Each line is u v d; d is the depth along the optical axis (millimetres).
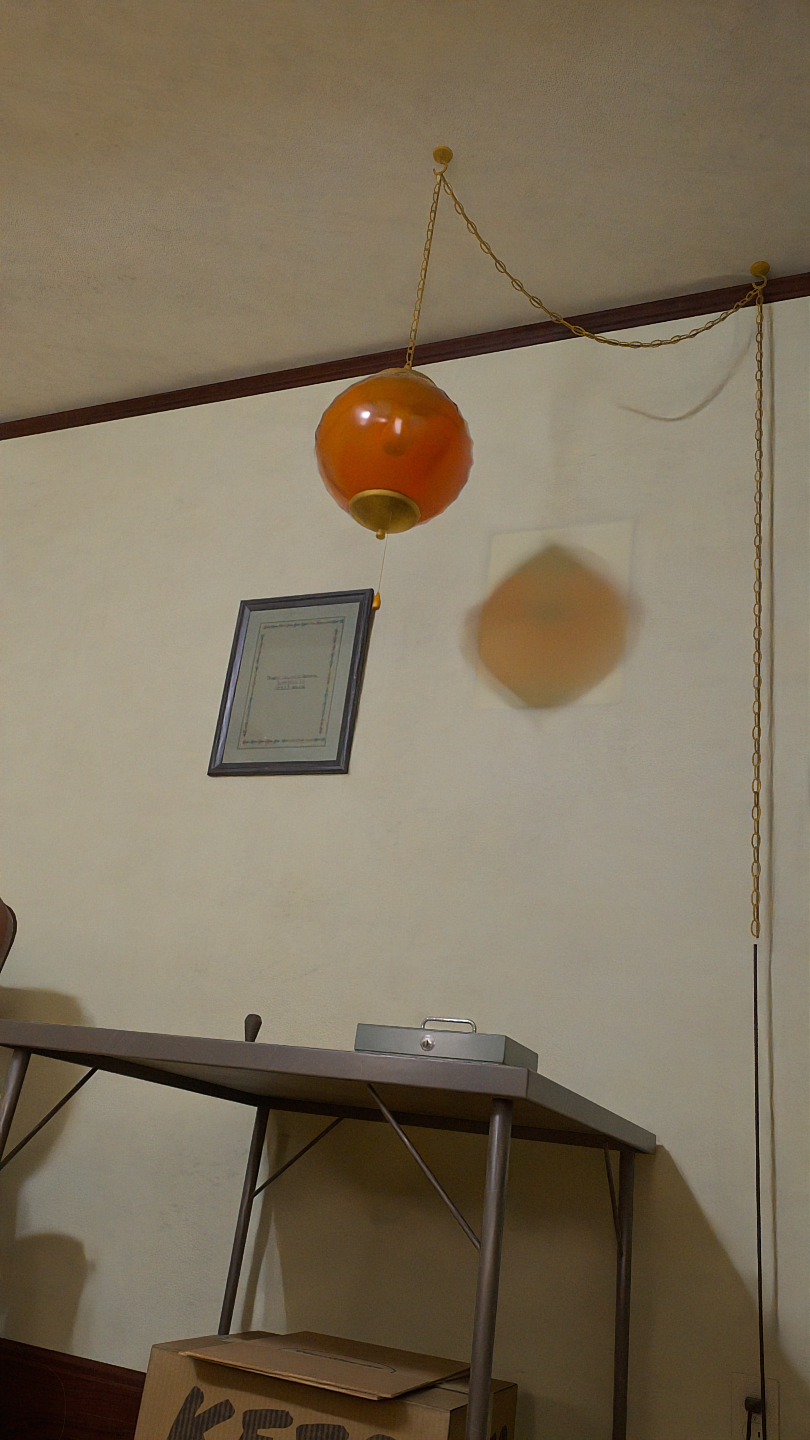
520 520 2537
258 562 2797
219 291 2807
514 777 2272
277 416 2993
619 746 2211
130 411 3228
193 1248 2121
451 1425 1394
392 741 2422
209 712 2656
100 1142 2291
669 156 2282
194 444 3076
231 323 2908
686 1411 1710
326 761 2456
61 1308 2173
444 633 2488
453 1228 1953
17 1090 1504
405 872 2278
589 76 2145
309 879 2359
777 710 2117
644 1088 1927
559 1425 1767
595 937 2070
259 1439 1459
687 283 2582
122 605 2922
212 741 2616
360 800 2391
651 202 2390
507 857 2205
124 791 2656
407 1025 2140
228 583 2807
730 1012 1925
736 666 2186
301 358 2997
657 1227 1830
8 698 2942
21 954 2572
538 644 2381
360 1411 1430
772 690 2137
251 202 2534
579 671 2316
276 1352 1586
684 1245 1804
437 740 2379
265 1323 2010
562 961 2076
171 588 2878
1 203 2636
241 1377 1499
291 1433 1448
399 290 2722
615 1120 1590
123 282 2823
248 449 2984
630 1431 1727
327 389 2962
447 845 2267
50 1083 2397
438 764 2354
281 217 2563
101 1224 2214
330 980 2243
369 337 2887
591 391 2613
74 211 2629
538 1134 1928
